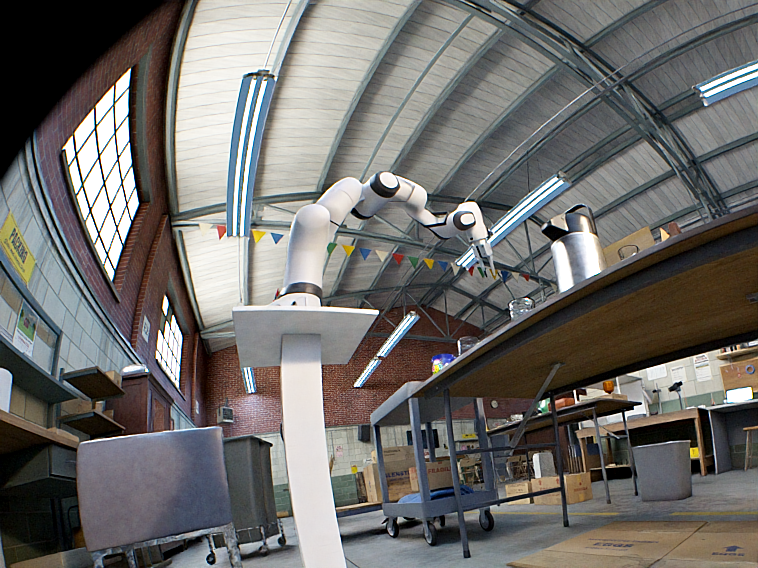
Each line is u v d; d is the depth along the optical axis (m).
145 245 1.829
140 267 1.897
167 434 0.864
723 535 0.998
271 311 0.521
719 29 1.003
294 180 3.323
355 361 10.167
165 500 0.852
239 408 7.639
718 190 5.638
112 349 1.627
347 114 2.457
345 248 4.255
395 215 5.753
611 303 0.765
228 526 1.083
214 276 4.293
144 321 2.300
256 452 1.990
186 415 4.699
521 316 0.827
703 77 2.756
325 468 0.713
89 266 0.878
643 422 3.888
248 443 1.878
